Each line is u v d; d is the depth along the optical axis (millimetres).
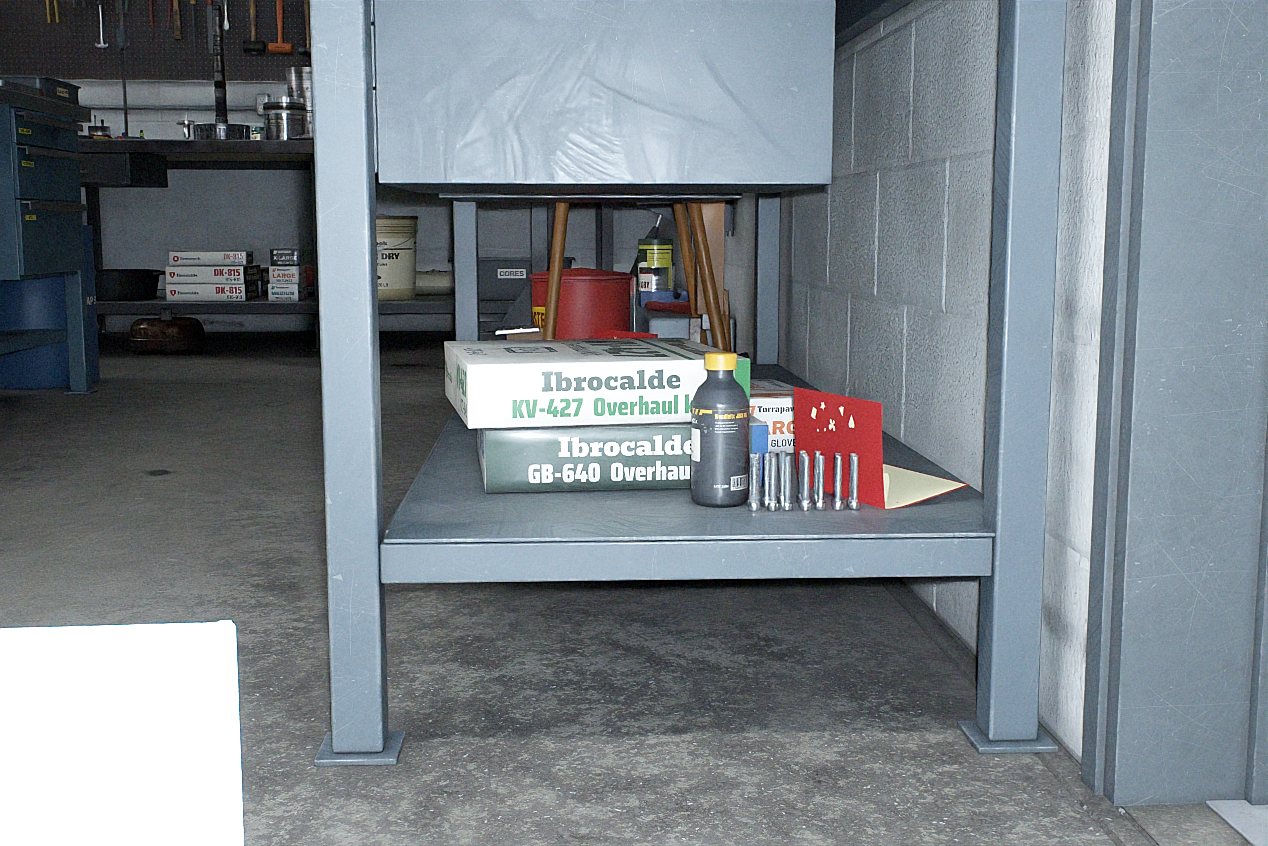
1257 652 1267
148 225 6953
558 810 1277
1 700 377
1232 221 1221
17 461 3167
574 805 1288
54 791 382
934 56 1901
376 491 1365
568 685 1623
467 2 1681
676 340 1905
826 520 1462
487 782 1341
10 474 3002
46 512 2604
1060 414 1430
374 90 1693
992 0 1646
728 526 1433
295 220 6986
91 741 381
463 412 1632
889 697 1583
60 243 4215
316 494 2777
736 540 1395
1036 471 1393
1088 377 1354
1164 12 1194
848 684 1627
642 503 1552
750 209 3737
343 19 1301
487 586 2069
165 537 2395
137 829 385
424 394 4424
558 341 1881
